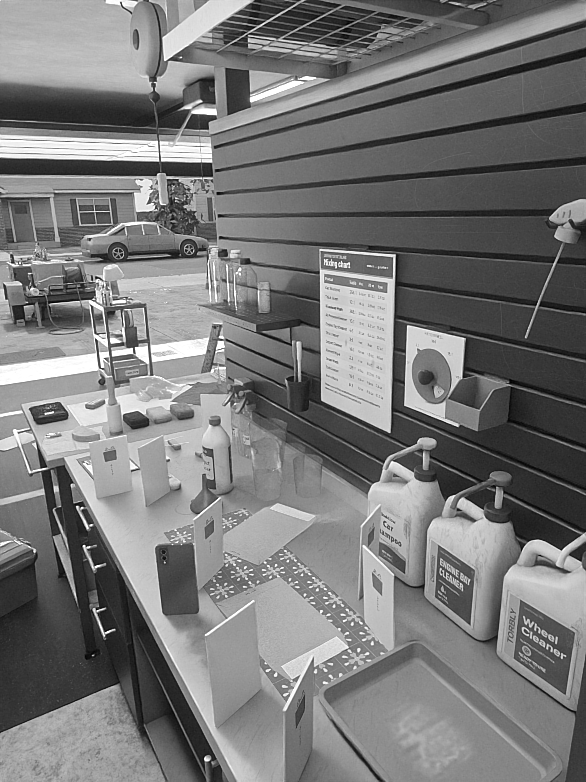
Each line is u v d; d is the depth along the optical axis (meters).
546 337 0.996
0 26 2.566
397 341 1.339
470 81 1.054
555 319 0.975
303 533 1.479
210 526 1.268
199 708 0.964
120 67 3.330
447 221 1.143
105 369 5.872
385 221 1.301
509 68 0.968
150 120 4.876
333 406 1.627
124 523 1.546
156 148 5.292
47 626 2.475
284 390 1.865
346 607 1.199
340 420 1.609
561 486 1.024
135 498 1.680
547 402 1.018
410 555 1.231
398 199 1.252
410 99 1.189
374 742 0.892
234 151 1.870
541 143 0.940
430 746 0.883
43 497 3.609
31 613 2.558
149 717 1.869
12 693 2.131
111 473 1.682
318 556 1.379
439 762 0.857
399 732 0.908
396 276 1.302
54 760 1.870
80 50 2.968
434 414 1.261
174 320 9.477
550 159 0.932
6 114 4.777
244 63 1.725
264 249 1.813
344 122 1.363
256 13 1.474
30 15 2.434
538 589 0.949
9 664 2.269
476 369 1.147
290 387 1.674
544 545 0.973
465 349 1.162
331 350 1.570
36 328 9.063
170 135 4.591
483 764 0.852
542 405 1.028
